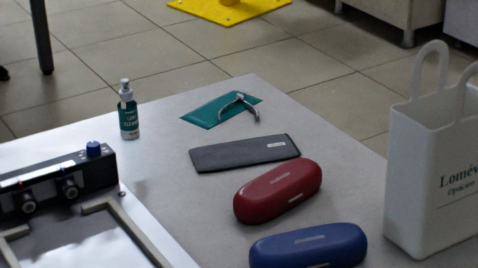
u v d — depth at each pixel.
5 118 3.085
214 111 1.477
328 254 1.052
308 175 1.209
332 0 4.127
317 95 3.194
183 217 1.190
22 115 3.104
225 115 1.463
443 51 1.061
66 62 3.527
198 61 3.506
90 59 3.550
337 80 3.308
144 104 1.511
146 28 3.854
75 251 1.109
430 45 1.043
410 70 3.376
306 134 1.398
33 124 3.038
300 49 3.594
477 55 3.494
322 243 1.059
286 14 3.970
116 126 1.439
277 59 3.505
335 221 1.173
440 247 1.099
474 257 1.093
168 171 1.303
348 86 3.258
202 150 1.343
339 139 1.380
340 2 3.931
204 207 1.212
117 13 4.036
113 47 3.661
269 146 1.347
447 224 1.088
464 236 1.119
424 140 1.005
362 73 3.362
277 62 3.478
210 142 1.381
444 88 1.092
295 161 1.240
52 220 1.174
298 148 1.357
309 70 3.399
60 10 4.092
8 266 1.083
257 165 1.313
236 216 1.175
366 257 1.099
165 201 1.228
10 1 4.224
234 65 3.461
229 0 4.044
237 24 3.870
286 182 1.189
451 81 3.276
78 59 3.553
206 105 1.498
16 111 3.135
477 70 0.991
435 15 3.537
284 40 3.688
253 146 1.352
